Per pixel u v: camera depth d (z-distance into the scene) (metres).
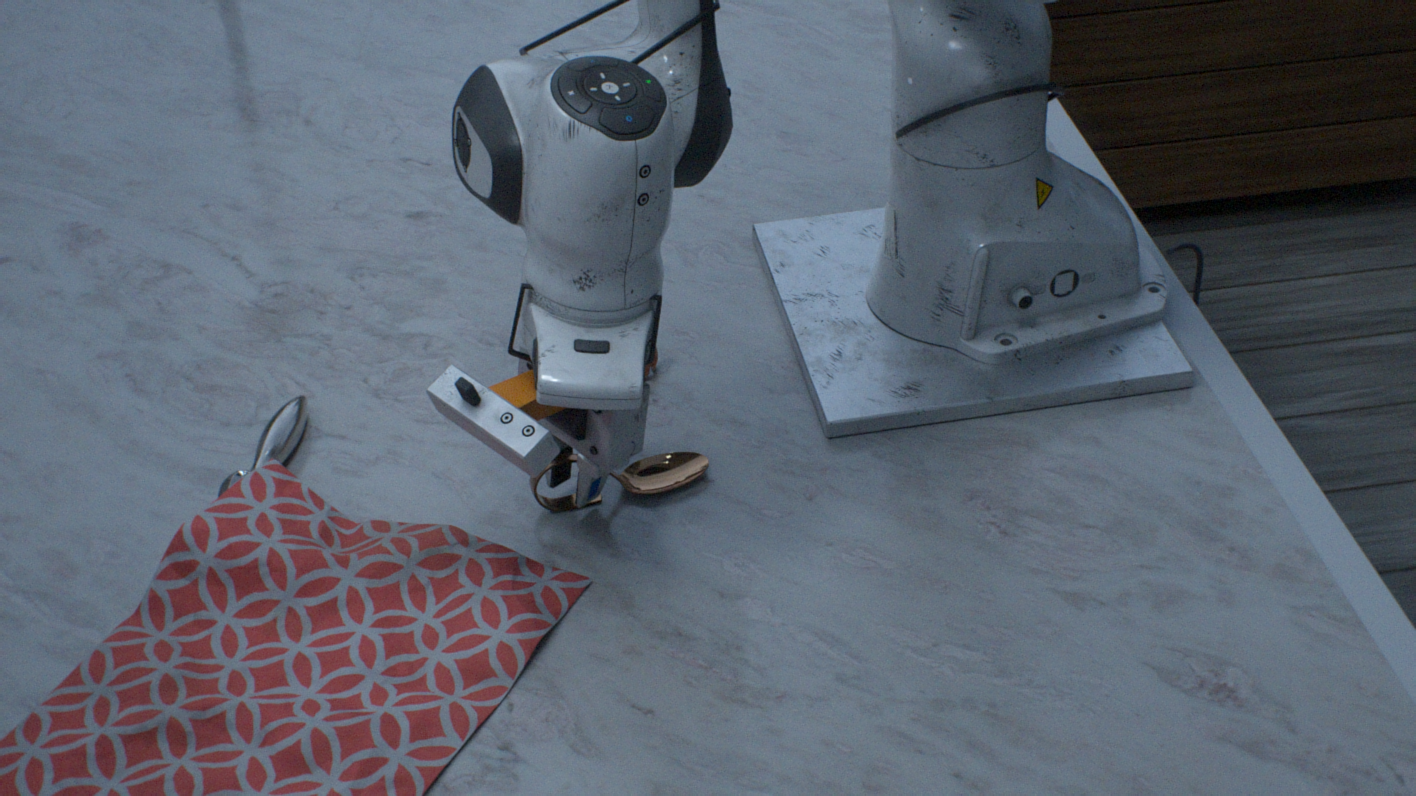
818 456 1.379
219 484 1.378
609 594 1.274
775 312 1.522
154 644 1.242
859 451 1.382
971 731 1.167
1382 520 2.372
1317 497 1.330
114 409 1.452
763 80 1.822
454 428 1.419
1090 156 1.698
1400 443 2.487
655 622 1.251
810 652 1.225
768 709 1.188
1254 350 2.659
